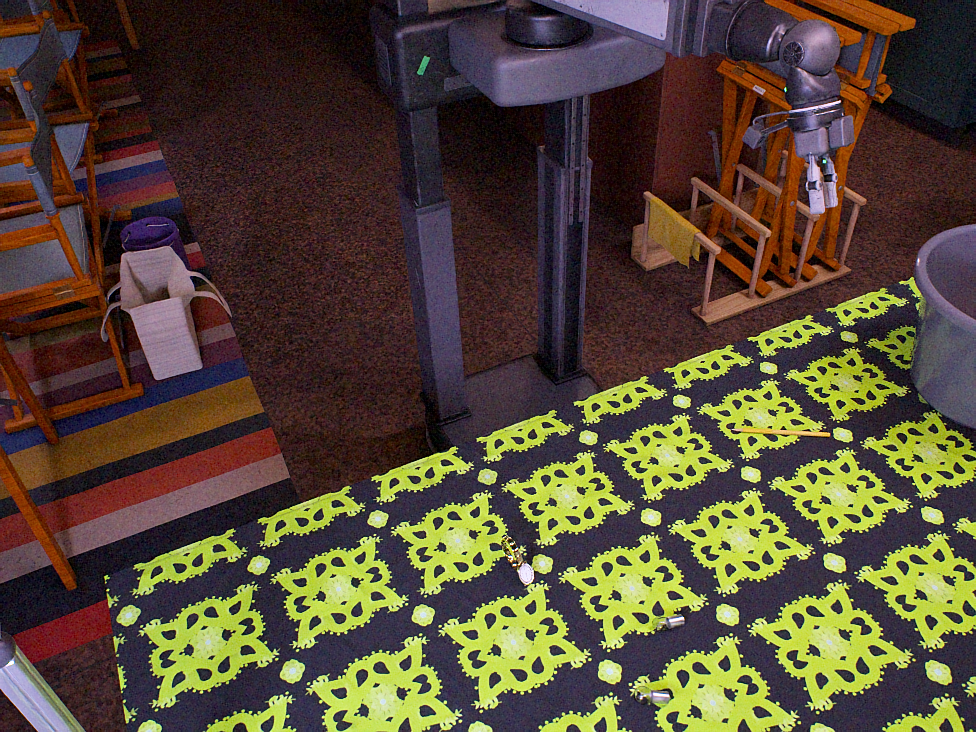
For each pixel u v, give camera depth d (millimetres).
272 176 3796
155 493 2422
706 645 1146
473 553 1274
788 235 2858
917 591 1194
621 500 1338
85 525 2345
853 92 2573
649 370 2727
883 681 1097
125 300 2730
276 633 1186
